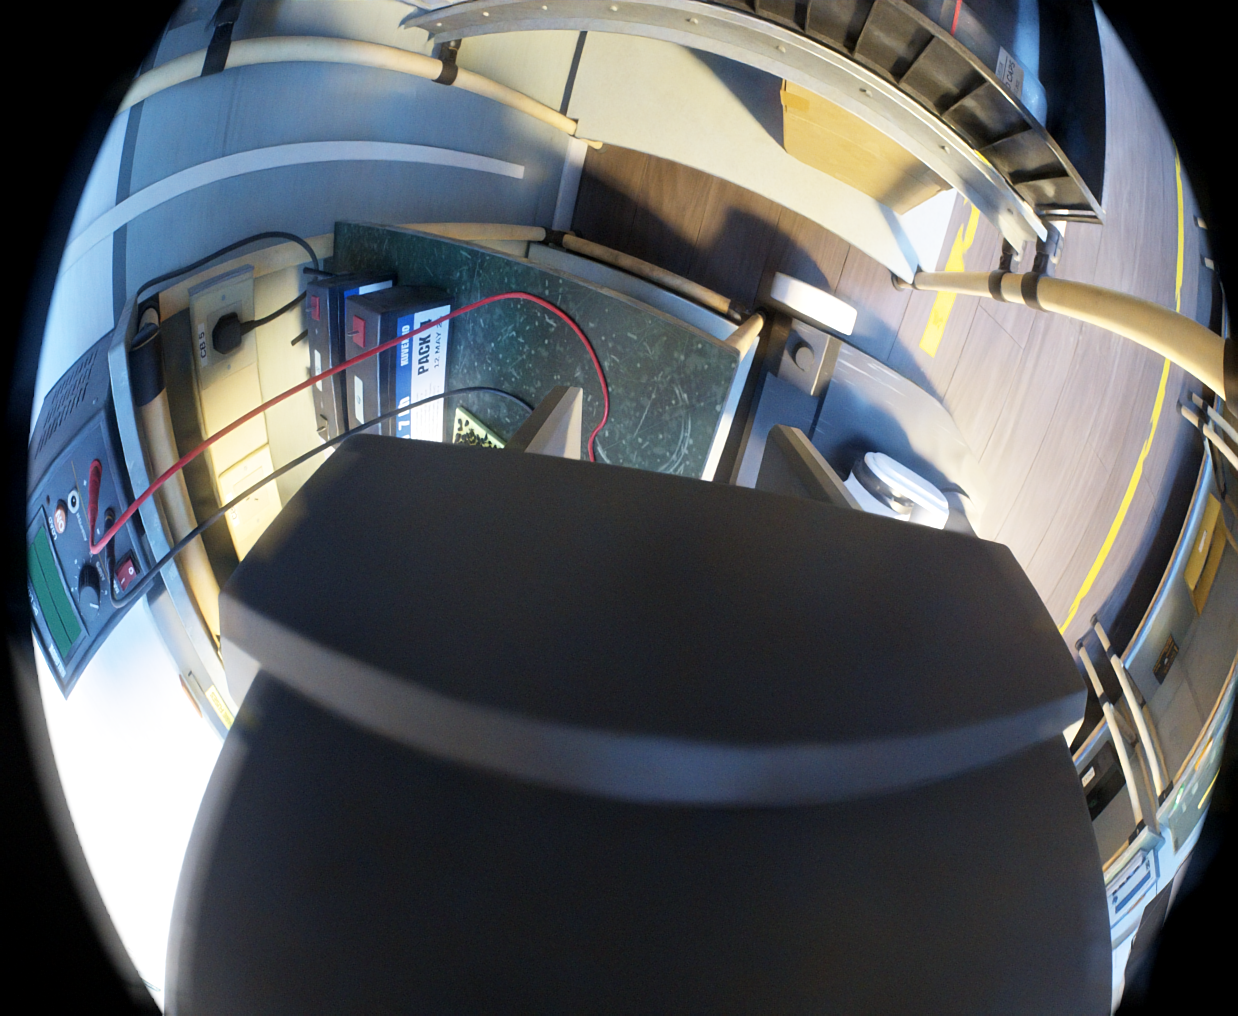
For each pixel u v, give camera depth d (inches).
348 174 14.16
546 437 2.64
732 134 23.62
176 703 9.90
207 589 7.04
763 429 31.65
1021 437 26.63
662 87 23.63
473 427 14.18
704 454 11.44
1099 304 4.40
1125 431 17.47
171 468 3.46
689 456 11.65
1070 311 6.20
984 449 29.31
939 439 26.14
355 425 12.02
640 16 10.44
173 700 9.65
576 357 11.81
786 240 31.07
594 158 34.08
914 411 26.41
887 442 28.34
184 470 9.94
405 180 18.23
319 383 12.29
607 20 11.22
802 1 6.78
